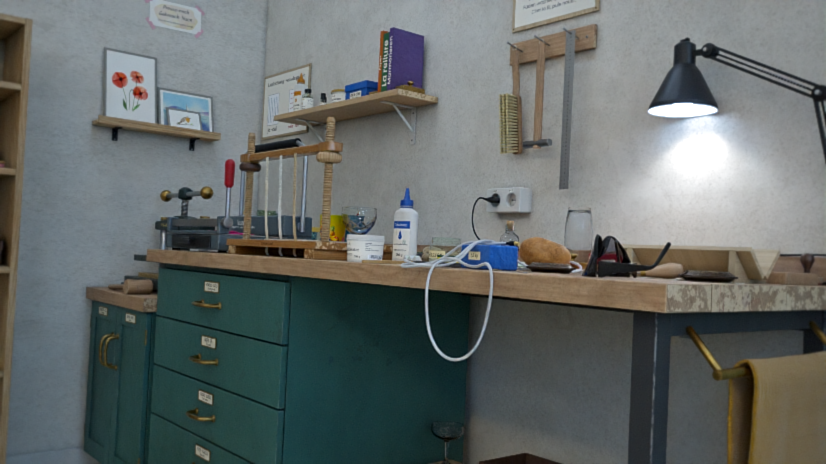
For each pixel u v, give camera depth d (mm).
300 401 1875
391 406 2056
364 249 1652
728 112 1723
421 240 2524
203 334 2179
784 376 1182
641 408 1096
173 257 2297
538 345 2114
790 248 1602
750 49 1692
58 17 2875
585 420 1980
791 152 1611
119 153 3024
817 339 1451
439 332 2164
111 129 3003
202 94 3242
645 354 1095
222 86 3300
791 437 1202
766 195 1647
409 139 2601
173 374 2326
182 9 3180
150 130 3025
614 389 1917
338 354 1945
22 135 2508
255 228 2427
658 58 1870
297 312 1867
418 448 2119
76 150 2921
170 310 2370
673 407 1789
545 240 1501
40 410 2849
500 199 2190
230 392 2045
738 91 1708
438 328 2161
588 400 1976
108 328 2789
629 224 1909
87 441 2882
